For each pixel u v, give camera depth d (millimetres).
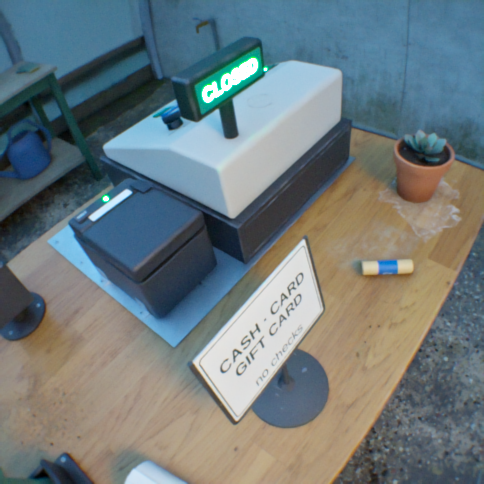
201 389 521
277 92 644
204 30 2757
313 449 448
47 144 2525
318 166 713
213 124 601
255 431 473
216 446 466
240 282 636
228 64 485
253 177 595
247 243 629
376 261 597
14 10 2130
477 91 1763
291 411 478
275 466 440
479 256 1654
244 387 401
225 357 362
